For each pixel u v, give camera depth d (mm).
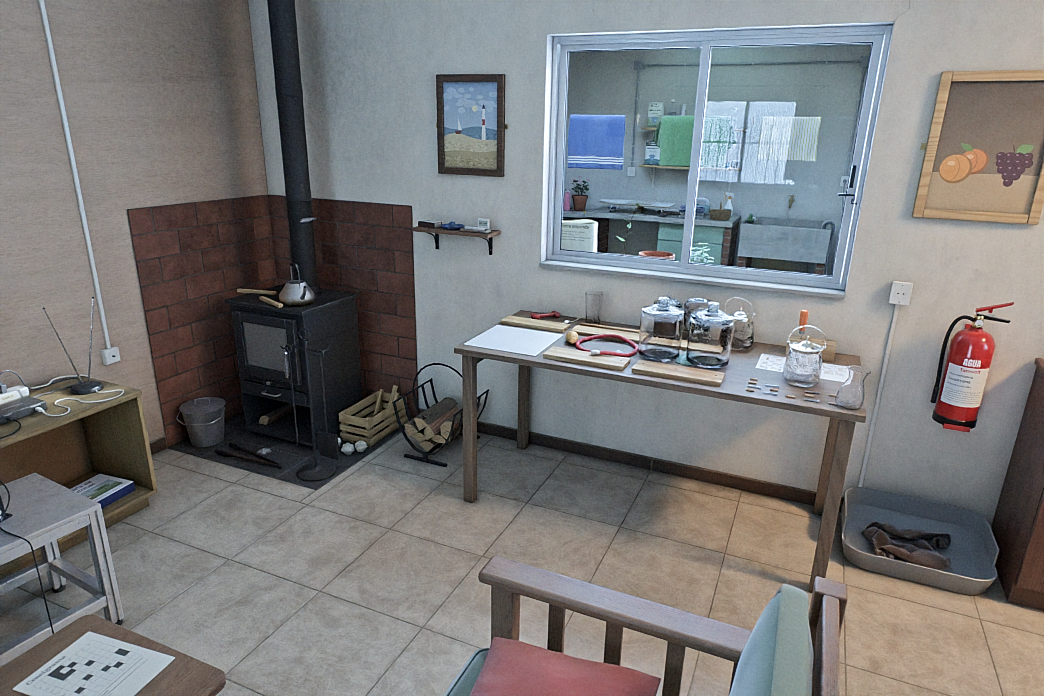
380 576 2581
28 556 2535
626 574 2625
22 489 2242
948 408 2648
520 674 1424
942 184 2569
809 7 2588
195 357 3625
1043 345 2596
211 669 1579
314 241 3556
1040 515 2367
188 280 3513
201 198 3521
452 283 3597
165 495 3105
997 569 2688
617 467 3452
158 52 3186
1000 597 2549
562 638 1651
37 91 2736
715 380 2493
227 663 2155
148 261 3288
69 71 2836
